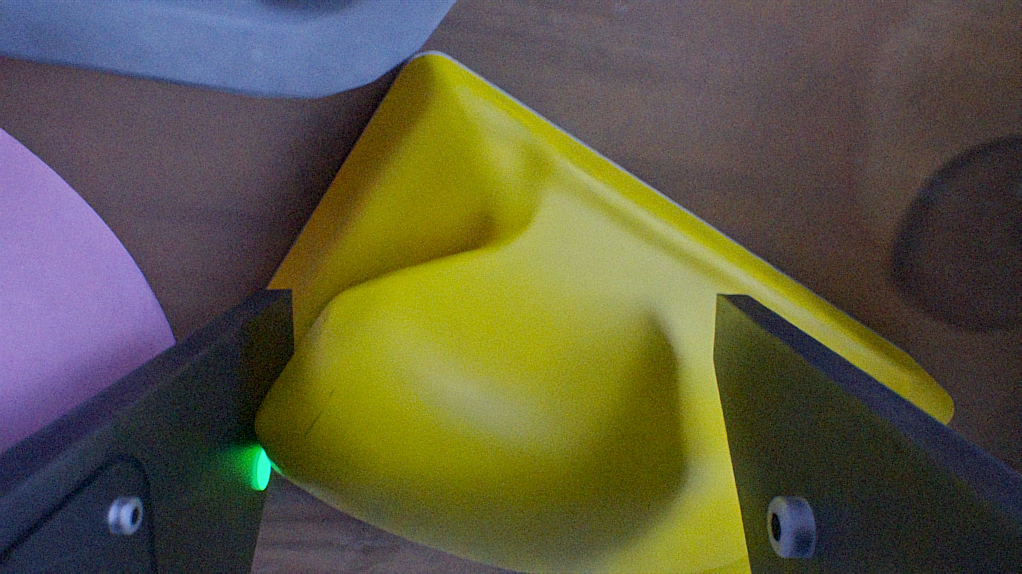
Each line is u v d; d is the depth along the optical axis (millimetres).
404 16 71
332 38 70
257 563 160
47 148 110
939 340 162
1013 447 185
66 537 54
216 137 113
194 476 77
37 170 108
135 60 68
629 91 121
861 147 134
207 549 80
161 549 69
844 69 125
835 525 71
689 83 122
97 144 111
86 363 98
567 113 121
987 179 142
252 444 94
